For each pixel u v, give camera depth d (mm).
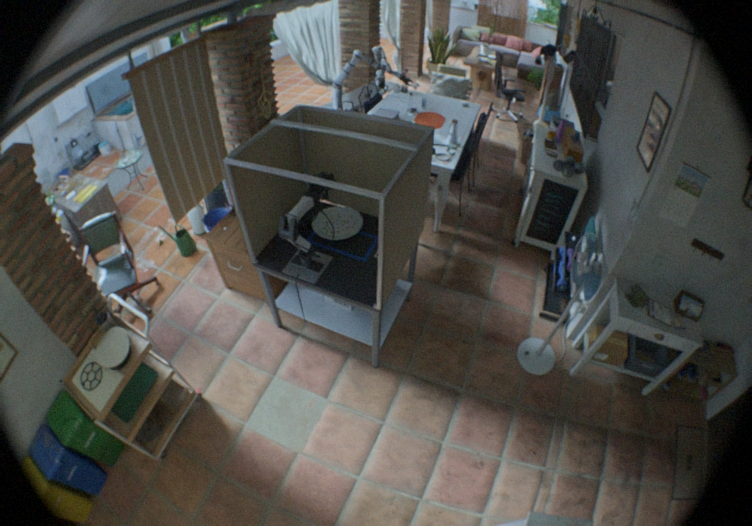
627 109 2104
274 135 2036
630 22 1881
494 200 3867
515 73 7423
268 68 2618
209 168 2733
